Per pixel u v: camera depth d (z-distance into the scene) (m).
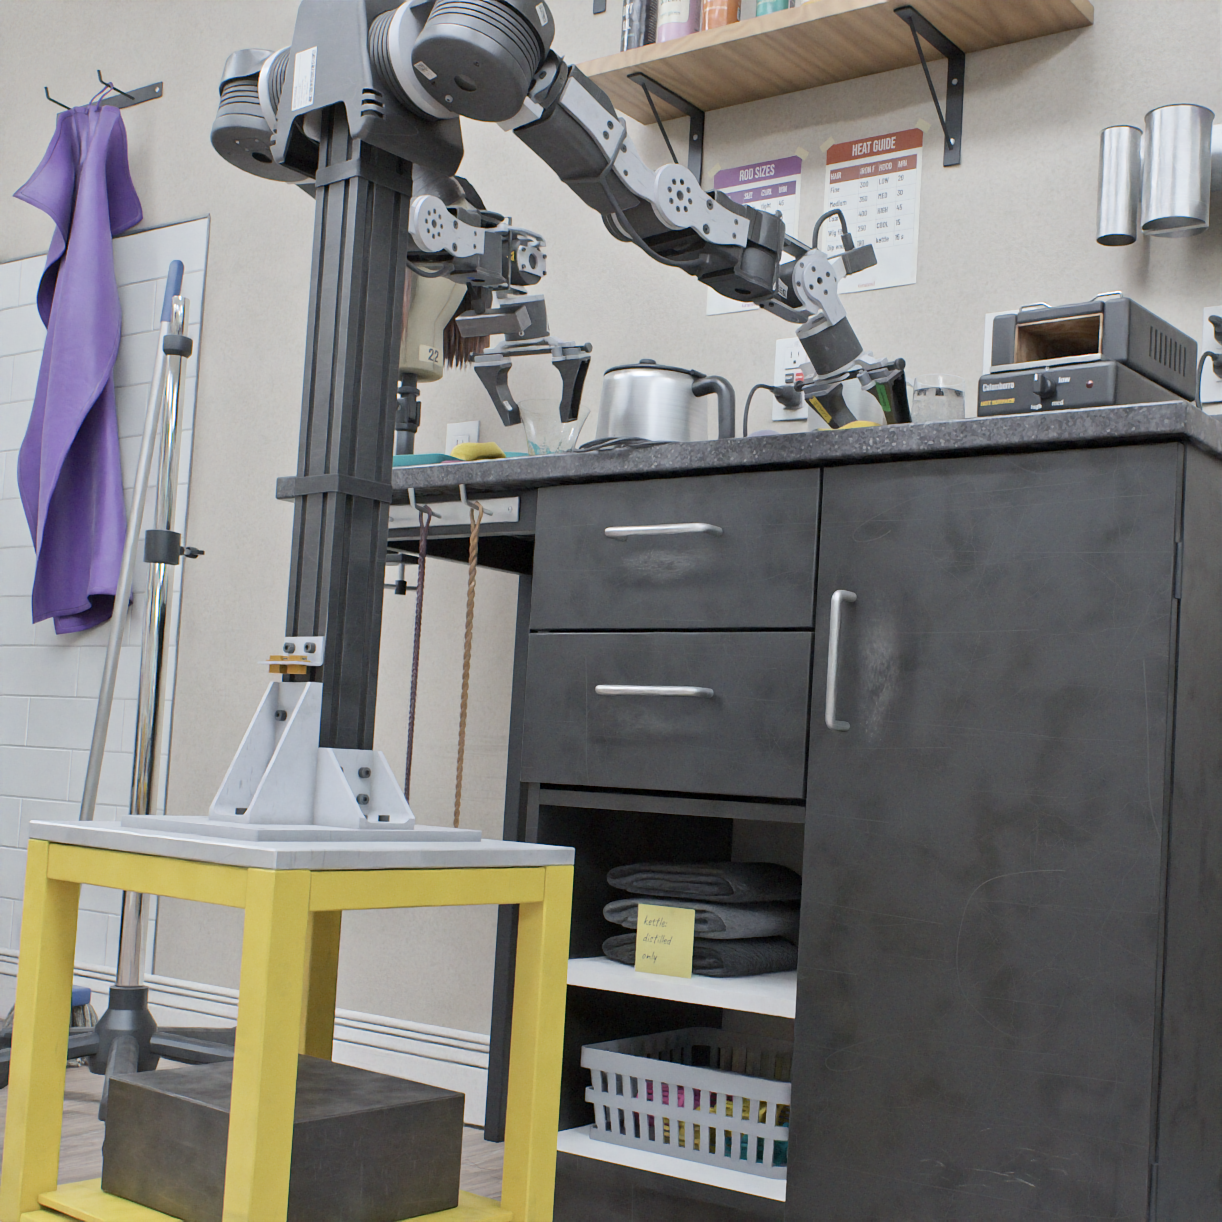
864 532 1.617
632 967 1.856
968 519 1.554
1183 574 1.455
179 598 2.900
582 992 1.919
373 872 1.283
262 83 1.512
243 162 1.595
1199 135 1.822
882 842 1.579
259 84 1.514
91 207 2.957
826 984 1.602
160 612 2.361
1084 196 1.988
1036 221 2.022
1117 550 1.468
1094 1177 1.435
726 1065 2.027
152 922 2.877
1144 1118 1.415
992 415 1.584
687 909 1.790
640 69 2.193
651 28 2.277
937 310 2.090
